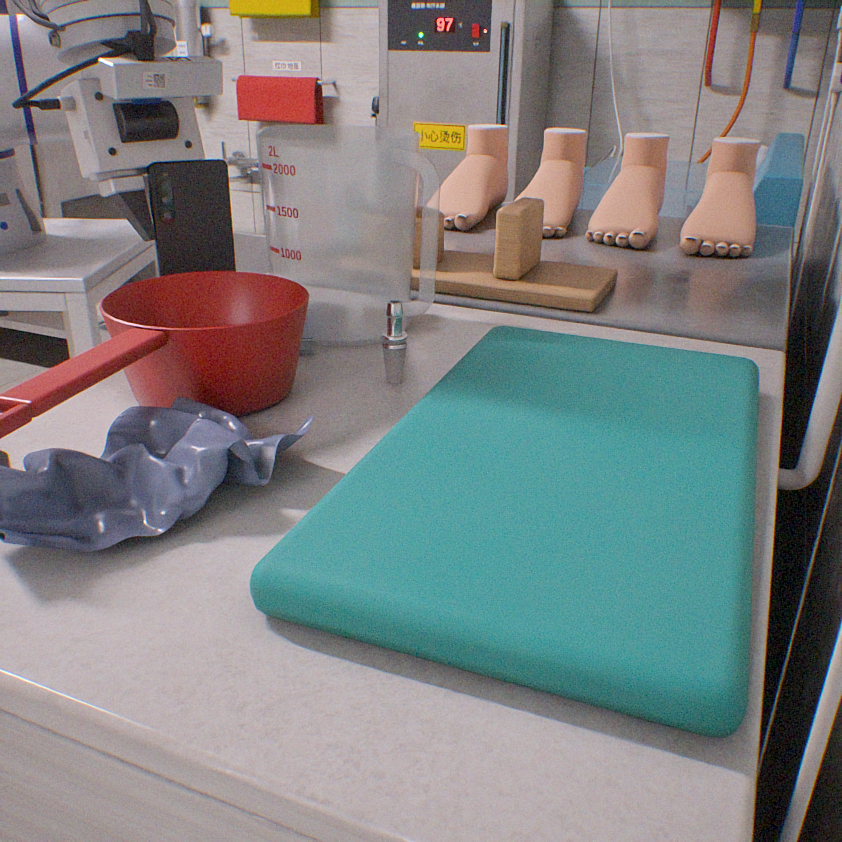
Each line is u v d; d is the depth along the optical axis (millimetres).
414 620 350
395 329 639
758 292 919
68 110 644
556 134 1241
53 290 933
